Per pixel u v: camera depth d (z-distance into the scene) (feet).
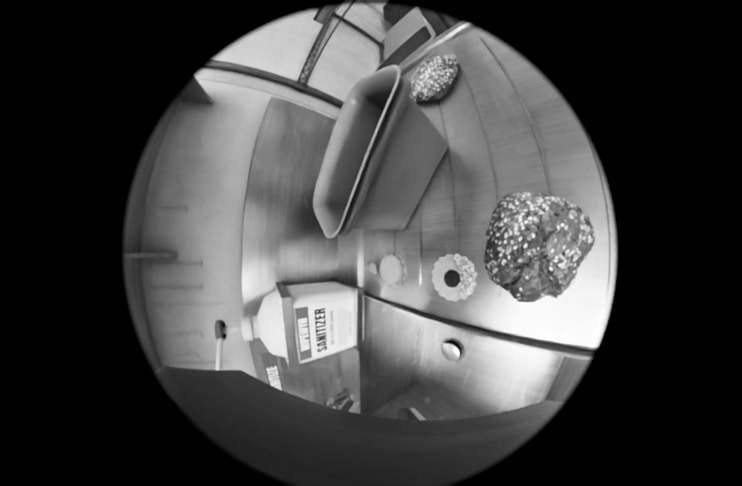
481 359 1.175
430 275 0.749
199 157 0.764
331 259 1.453
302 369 1.226
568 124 0.225
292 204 1.219
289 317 0.758
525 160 0.389
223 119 0.825
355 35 1.620
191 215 0.779
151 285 0.561
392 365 1.433
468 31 0.371
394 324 1.432
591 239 0.209
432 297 0.734
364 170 0.484
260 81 0.944
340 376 1.478
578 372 0.342
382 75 0.378
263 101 1.013
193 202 0.781
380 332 1.323
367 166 0.477
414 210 0.833
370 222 0.693
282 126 1.102
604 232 0.194
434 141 0.575
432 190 0.738
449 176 0.658
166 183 0.617
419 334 1.707
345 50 1.523
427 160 0.631
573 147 0.237
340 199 0.884
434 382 1.552
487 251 0.470
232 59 0.685
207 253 0.868
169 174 0.623
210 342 0.825
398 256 0.900
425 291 0.769
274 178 1.111
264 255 1.086
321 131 1.344
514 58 0.277
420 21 1.002
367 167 0.479
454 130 0.609
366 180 0.501
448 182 0.665
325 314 0.903
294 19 0.906
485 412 0.989
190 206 0.768
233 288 0.989
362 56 1.743
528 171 0.388
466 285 0.565
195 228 0.805
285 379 1.114
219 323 0.656
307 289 1.008
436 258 0.725
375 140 0.427
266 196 1.082
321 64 1.323
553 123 0.269
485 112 0.473
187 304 0.746
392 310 1.411
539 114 0.300
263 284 1.076
